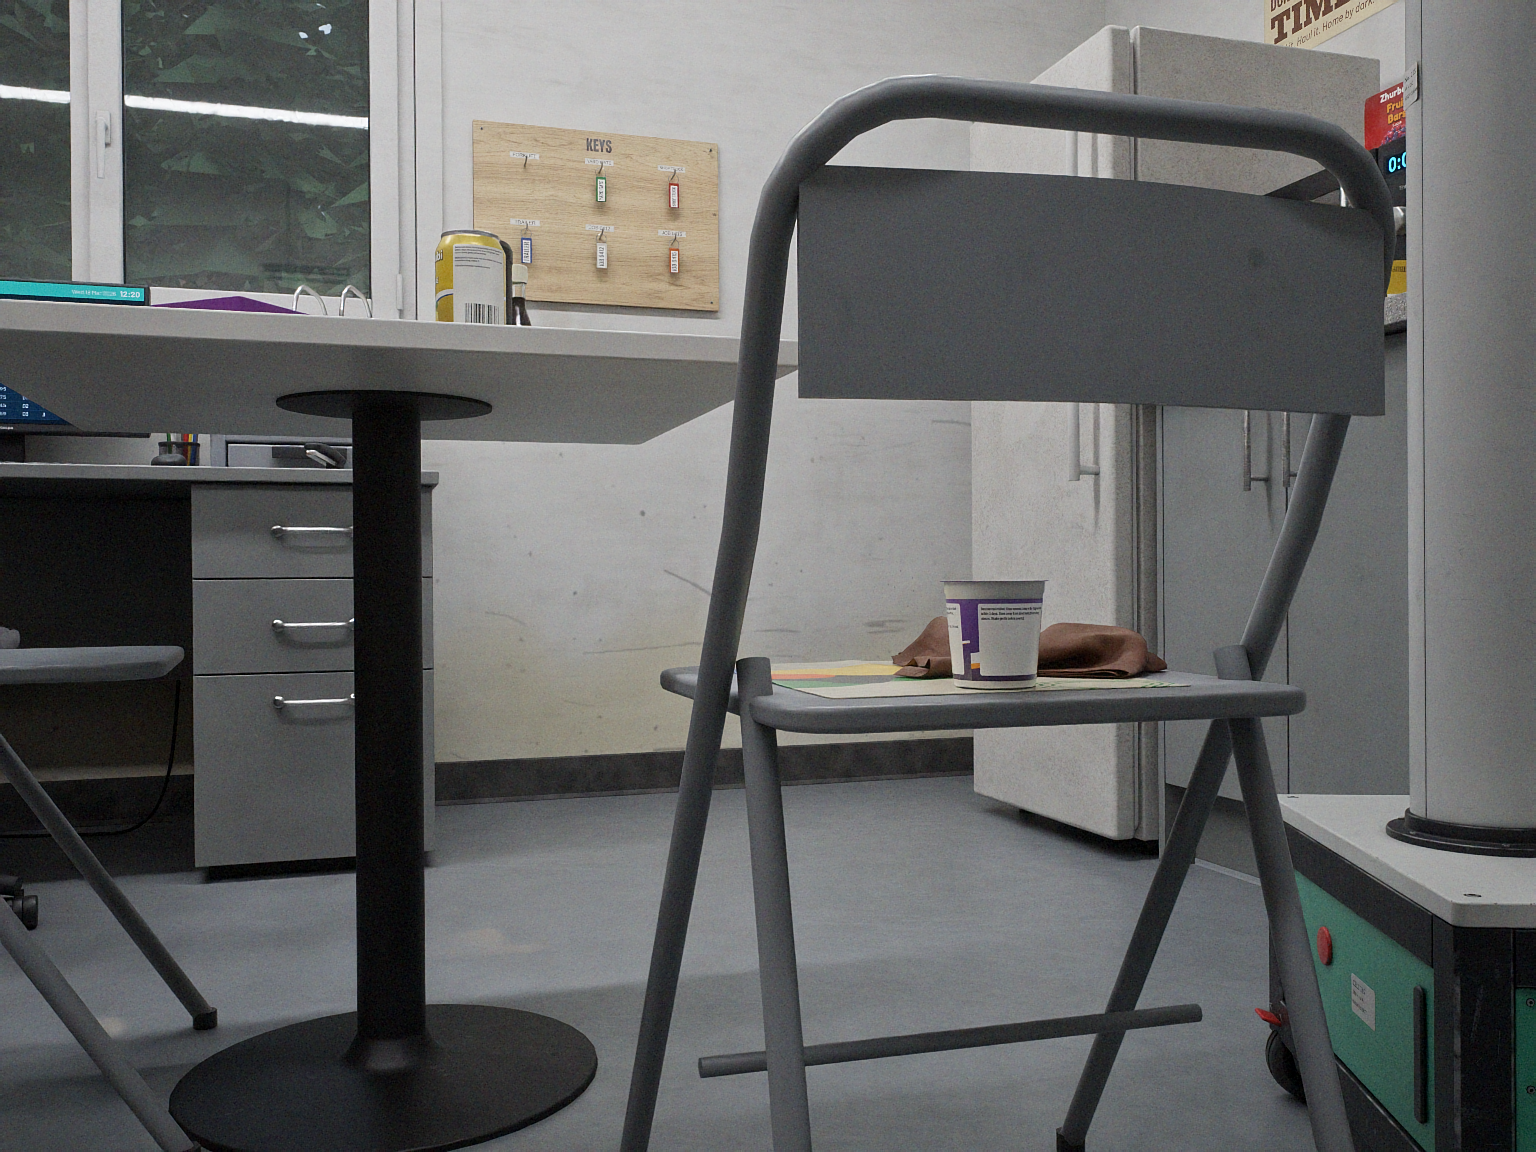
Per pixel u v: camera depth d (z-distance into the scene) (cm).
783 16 339.0
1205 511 228.5
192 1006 156.0
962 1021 157.4
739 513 75.4
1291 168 256.3
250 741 234.3
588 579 323.7
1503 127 106.8
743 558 76.8
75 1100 135.3
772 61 338.1
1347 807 128.4
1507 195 106.7
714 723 83.0
